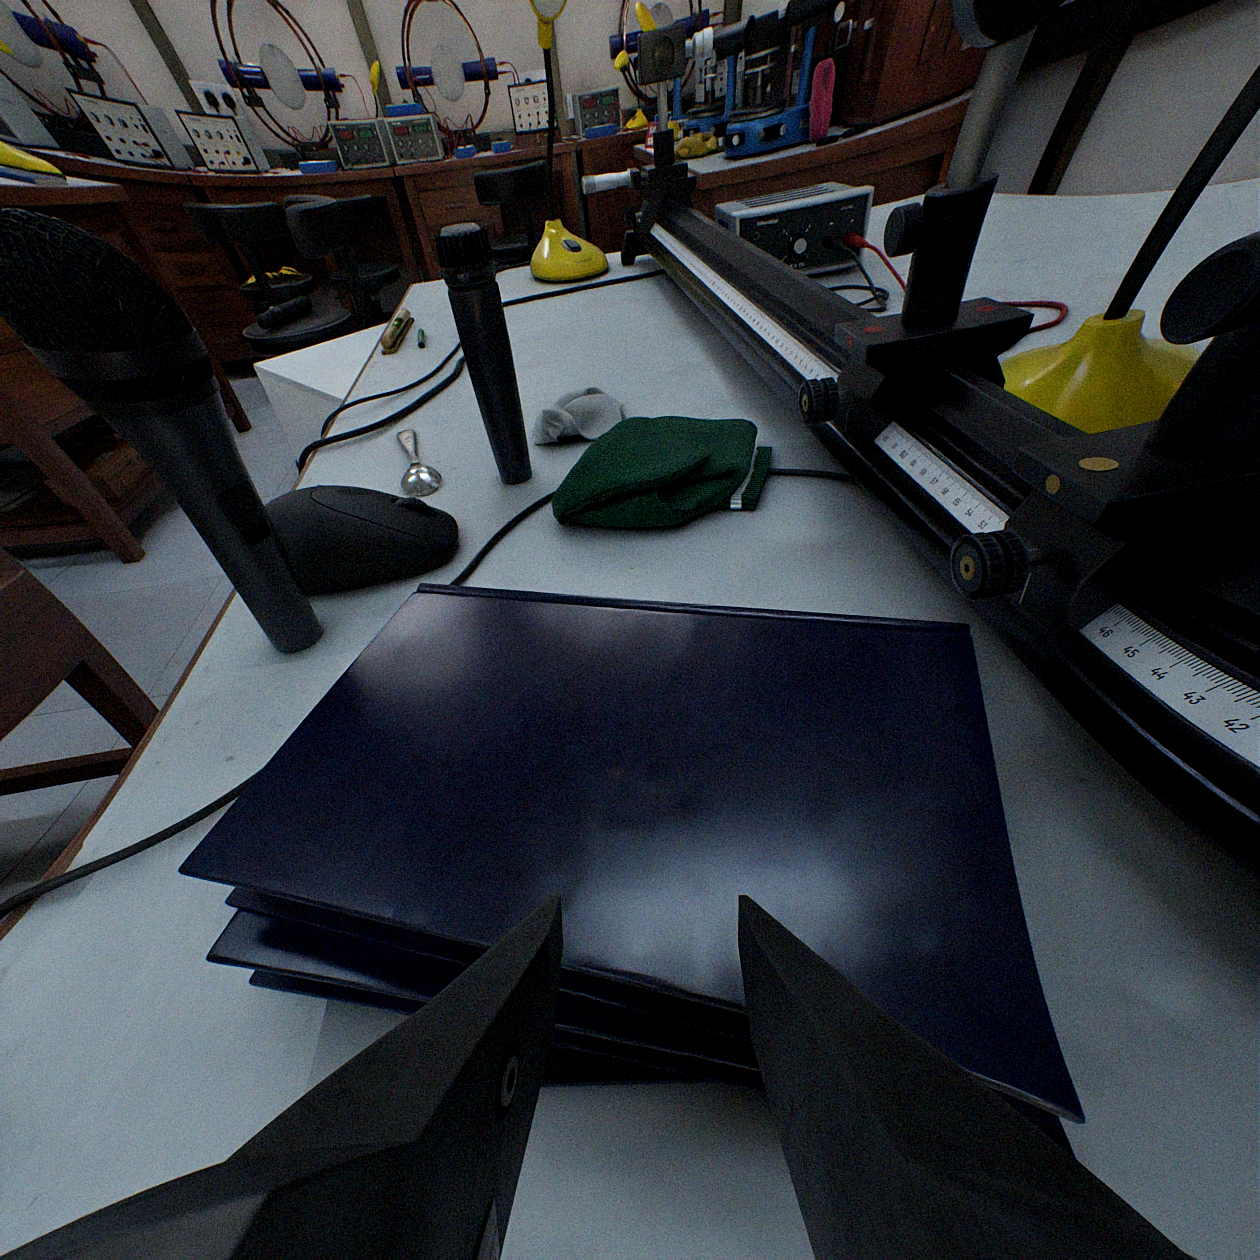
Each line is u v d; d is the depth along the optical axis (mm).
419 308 952
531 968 94
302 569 376
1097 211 806
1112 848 216
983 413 279
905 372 317
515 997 88
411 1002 198
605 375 631
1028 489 255
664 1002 166
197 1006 212
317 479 521
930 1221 58
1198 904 203
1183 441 194
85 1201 185
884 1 1819
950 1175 57
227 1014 208
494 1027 80
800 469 430
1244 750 177
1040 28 1796
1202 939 196
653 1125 173
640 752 198
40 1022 219
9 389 2074
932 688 204
